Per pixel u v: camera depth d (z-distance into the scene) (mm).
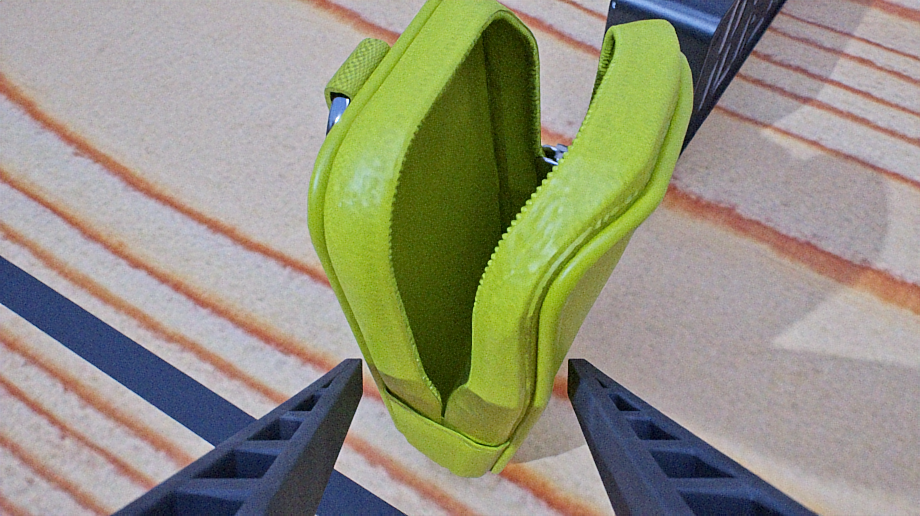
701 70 232
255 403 226
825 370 231
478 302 124
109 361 235
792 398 226
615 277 252
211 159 286
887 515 205
